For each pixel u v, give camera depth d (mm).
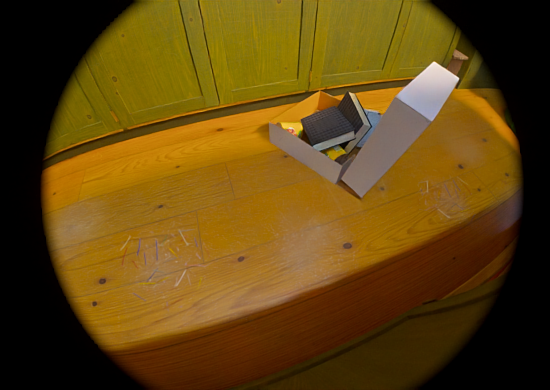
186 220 704
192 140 943
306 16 747
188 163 858
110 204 735
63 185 785
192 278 592
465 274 595
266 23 733
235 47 767
